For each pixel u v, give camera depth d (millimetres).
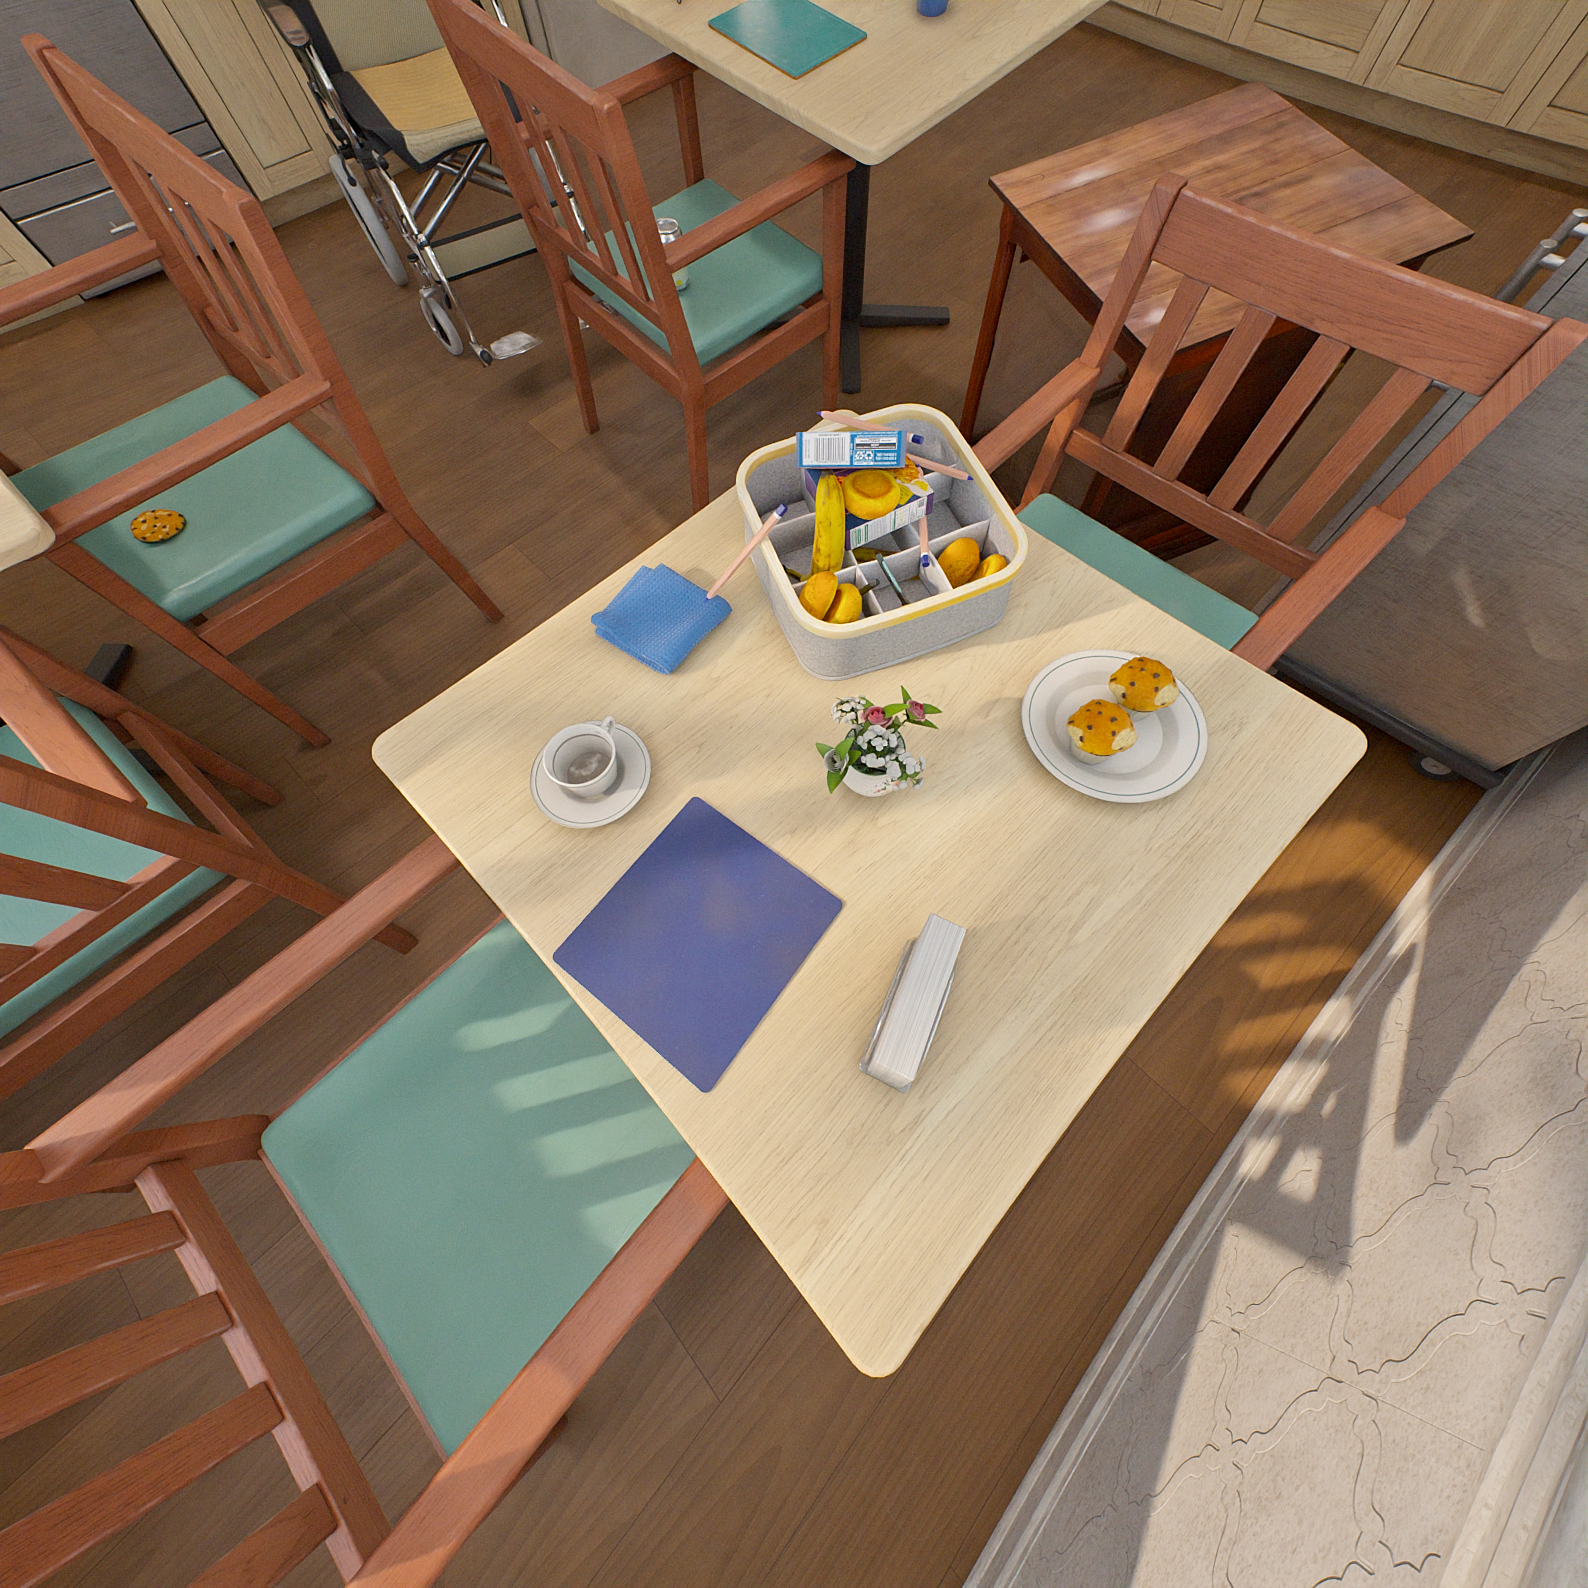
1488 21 2486
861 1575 1173
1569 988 1030
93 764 1023
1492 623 1369
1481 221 2552
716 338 1755
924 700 972
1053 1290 1308
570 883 869
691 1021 795
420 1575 676
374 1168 997
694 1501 1208
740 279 1829
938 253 2621
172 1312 814
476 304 2545
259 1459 1251
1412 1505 713
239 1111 1463
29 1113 1478
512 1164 993
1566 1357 692
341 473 1564
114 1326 1332
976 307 2494
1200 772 917
